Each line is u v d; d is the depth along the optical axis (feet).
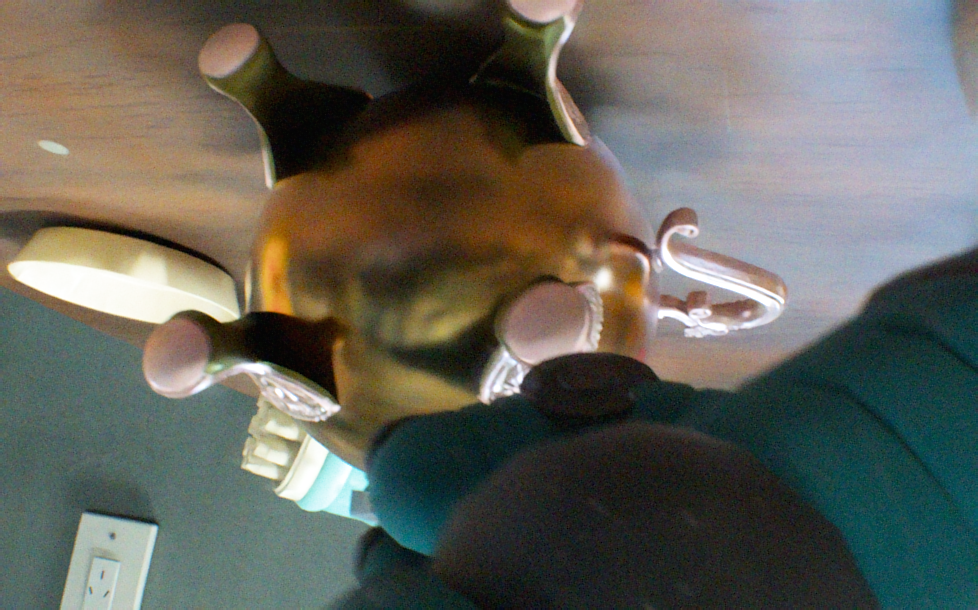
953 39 0.456
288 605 2.157
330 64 0.619
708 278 0.568
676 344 1.203
